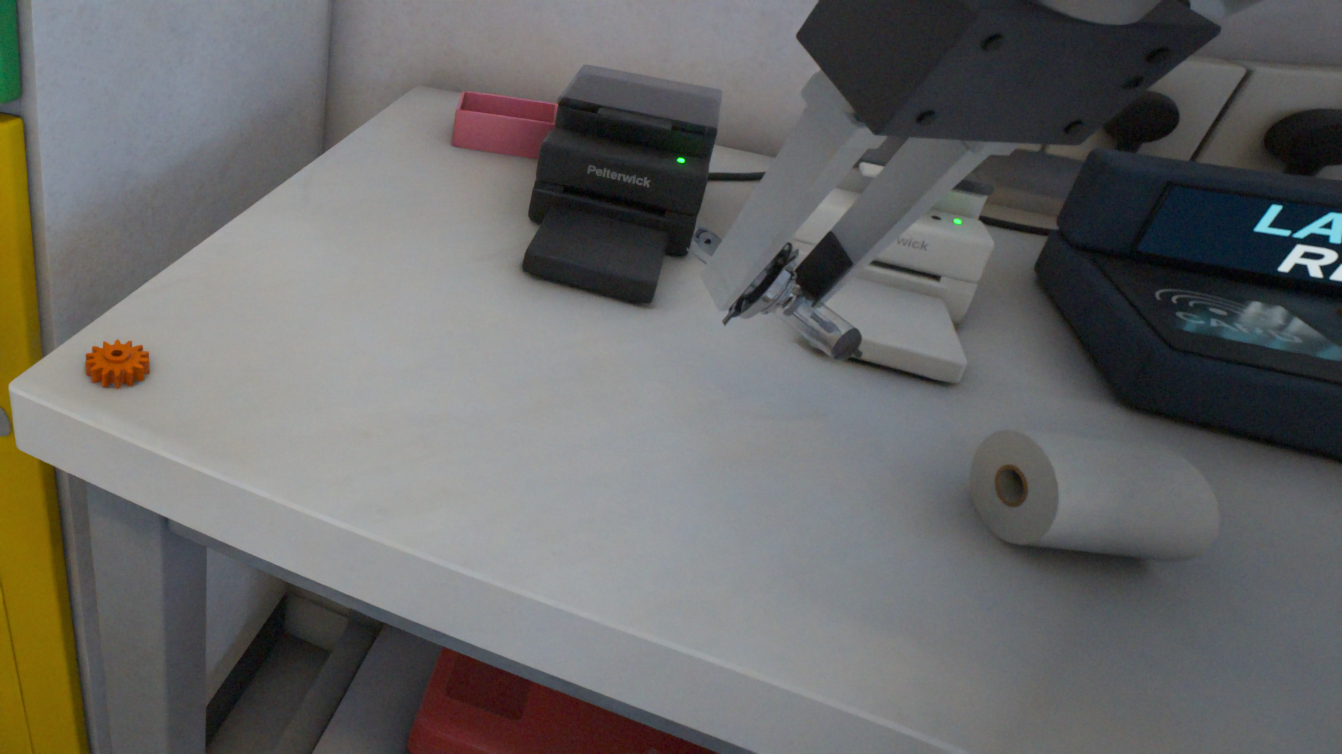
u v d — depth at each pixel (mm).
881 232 344
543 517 355
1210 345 408
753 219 346
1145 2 231
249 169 839
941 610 306
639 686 309
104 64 603
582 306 512
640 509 359
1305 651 298
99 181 631
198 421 408
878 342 447
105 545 489
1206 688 281
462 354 464
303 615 1302
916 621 302
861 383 443
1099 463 316
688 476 378
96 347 444
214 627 1059
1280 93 551
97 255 651
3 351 631
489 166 706
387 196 646
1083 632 298
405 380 442
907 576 322
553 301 516
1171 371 403
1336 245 454
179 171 726
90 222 633
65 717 815
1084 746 260
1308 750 266
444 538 345
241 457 386
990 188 684
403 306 507
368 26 916
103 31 592
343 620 1263
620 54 802
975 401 428
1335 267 457
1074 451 321
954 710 269
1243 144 568
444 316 498
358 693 1028
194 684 561
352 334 479
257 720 1194
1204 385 399
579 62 824
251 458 386
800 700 278
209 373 443
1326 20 558
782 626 301
